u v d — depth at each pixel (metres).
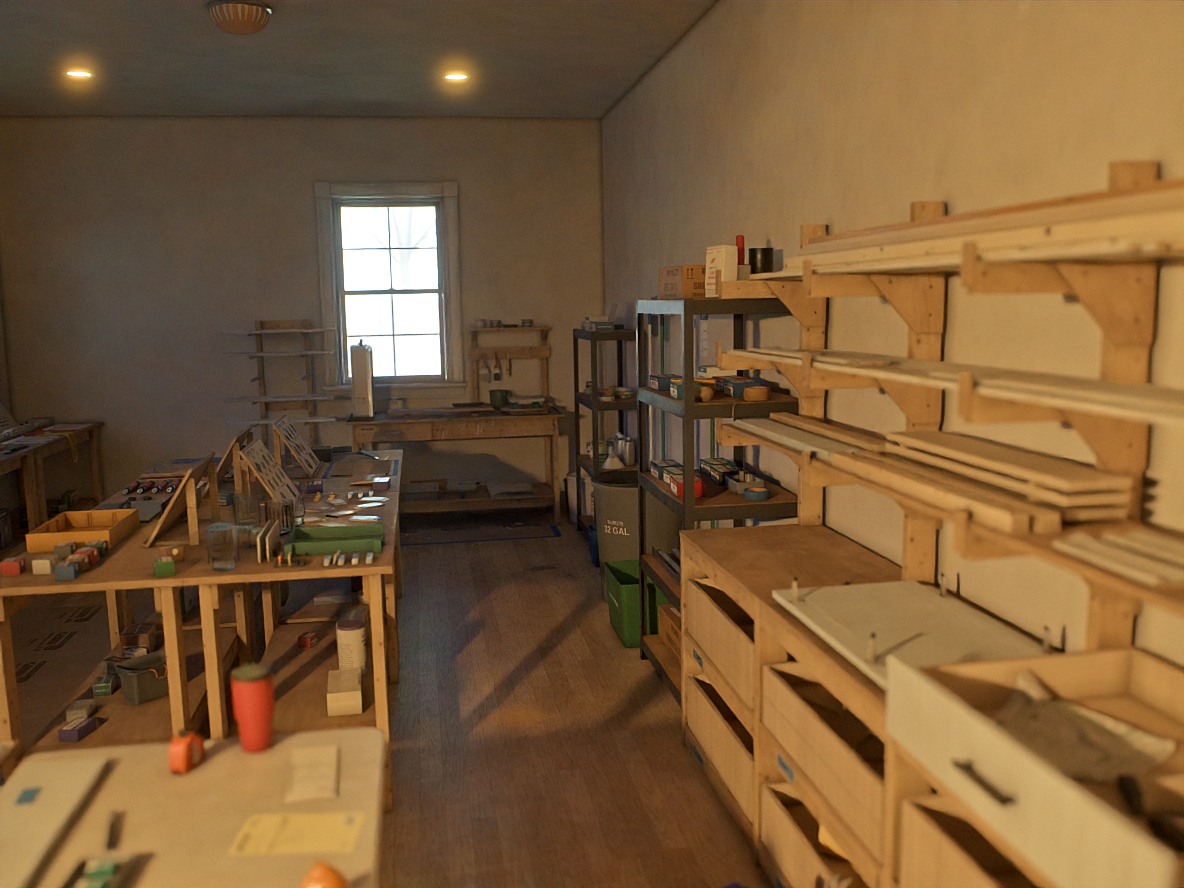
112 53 5.630
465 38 5.531
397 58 5.946
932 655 2.316
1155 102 2.048
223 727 3.302
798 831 2.707
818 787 2.536
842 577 3.119
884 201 3.278
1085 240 1.977
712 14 5.024
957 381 2.120
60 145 7.410
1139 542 1.829
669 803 3.441
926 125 2.985
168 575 3.205
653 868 3.043
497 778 3.647
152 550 3.542
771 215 4.325
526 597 5.897
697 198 5.439
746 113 4.585
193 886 1.641
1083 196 2.004
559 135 8.021
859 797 2.290
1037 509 1.978
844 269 2.641
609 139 7.771
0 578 3.194
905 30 3.081
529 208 8.058
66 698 4.448
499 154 7.962
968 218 2.432
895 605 2.699
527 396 7.898
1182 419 1.466
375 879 1.671
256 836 1.797
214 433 7.875
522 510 8.360
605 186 8.013
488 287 8.086
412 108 7.485
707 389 3.931
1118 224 1.876
